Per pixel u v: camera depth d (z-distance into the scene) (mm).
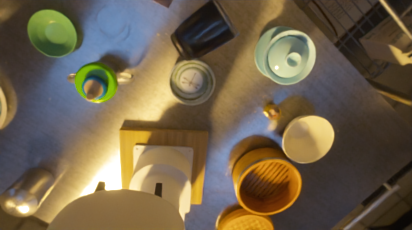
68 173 633
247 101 609
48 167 623
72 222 132
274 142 653
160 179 528
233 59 573
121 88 573
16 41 523
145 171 543
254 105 614
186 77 568
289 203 642
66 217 137
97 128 600
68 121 588
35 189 567
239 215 690
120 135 591
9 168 615
